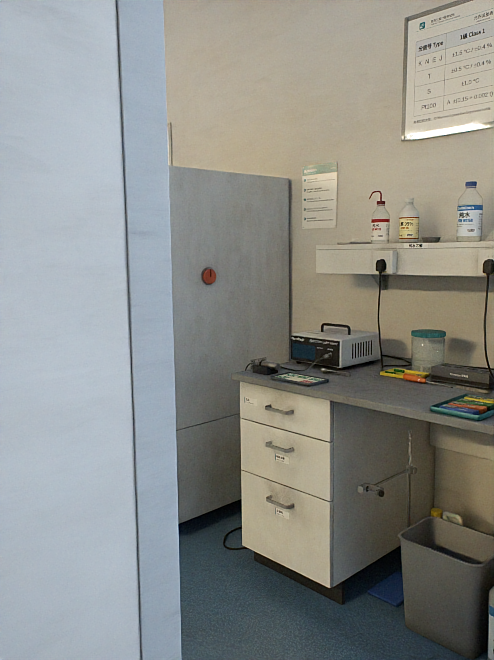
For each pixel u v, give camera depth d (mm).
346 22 2721
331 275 2914
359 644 2006
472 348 2445
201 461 2774
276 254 3000
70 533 551
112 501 579
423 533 2173
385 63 2602
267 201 2926
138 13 553
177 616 645
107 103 541
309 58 2885
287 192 3017
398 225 2629
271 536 2349
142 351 585
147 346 589
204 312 2712
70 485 547
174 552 635
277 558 2337
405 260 2325
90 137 532
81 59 521
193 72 3480
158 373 601
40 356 517
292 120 2994
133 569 603
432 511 2397
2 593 513
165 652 638
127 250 566
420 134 2500
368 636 2046
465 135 2383
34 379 515
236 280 2829
